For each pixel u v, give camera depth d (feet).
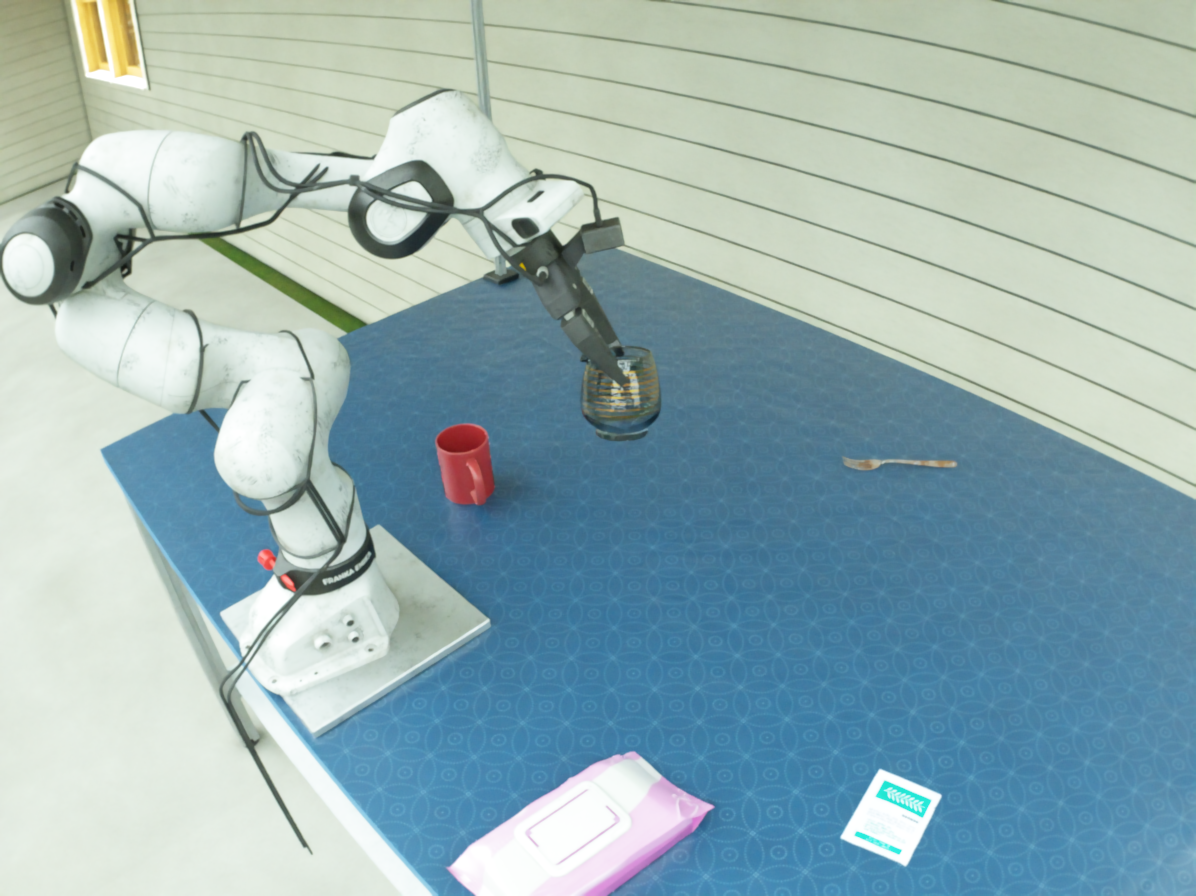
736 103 6.424
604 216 8.073
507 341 5.992
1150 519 4.260
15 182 20.698
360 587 3.614
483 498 4.453
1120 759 3.094
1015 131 4.933
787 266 6.799
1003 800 3.026
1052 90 4.617
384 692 3.585
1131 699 3.332
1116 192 4.609
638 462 4.849
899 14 5.117
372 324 6.292
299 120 11.698
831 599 3.961
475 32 5.692
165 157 2.699
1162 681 3.385
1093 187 4.711
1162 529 4.188
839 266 6.435
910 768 3.196
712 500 4.566
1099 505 4.381
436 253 10.499
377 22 9.302
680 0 6.315
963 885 2.756
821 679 3.591
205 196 2.770
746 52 6.131
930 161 5.485
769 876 2.873
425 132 2.747
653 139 7.205
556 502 4.597
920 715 3.399
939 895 2.738
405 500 4.650
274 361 3.189
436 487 4.731
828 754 3.284
